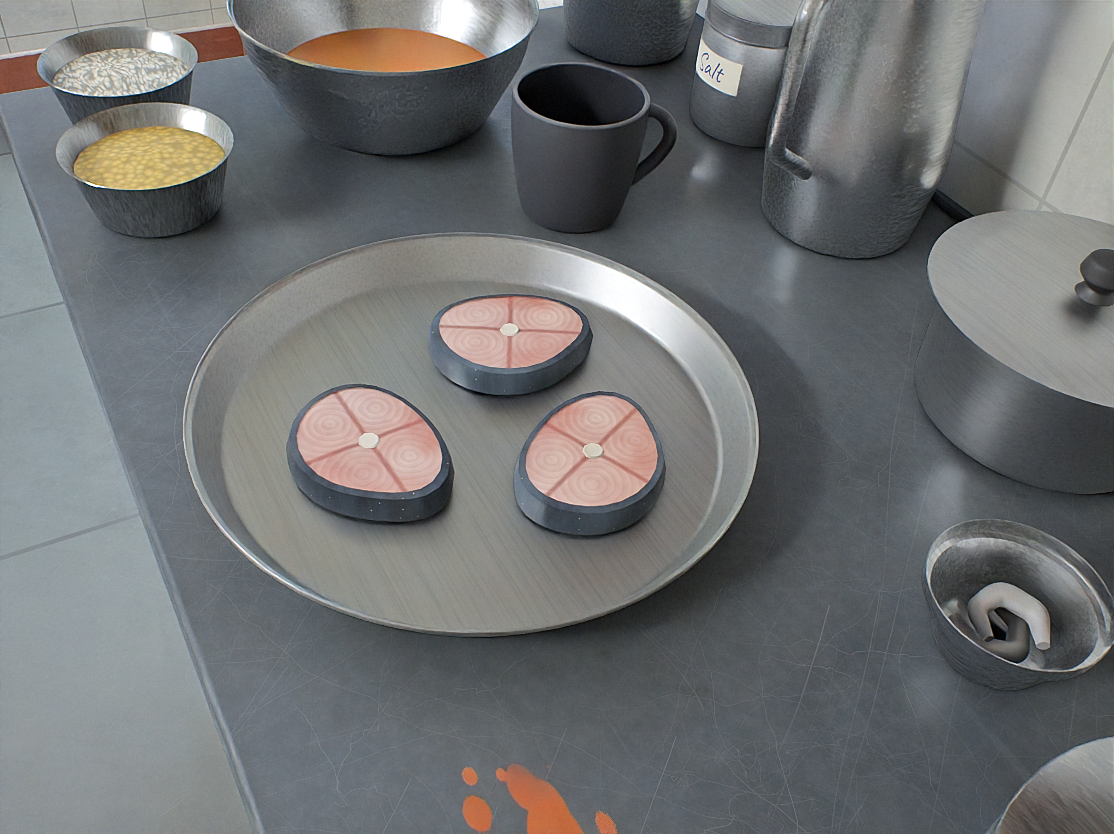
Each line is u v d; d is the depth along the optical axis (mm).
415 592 504
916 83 643
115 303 641
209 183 678
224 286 661
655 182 786
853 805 447
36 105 796
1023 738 476
